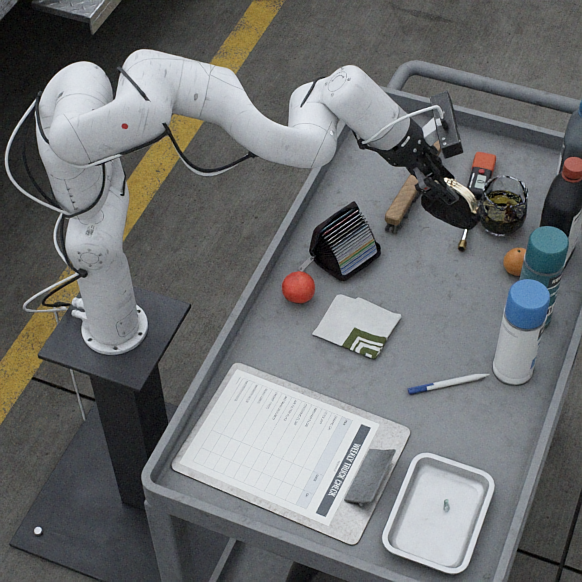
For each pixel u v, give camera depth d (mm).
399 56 3677
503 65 3639
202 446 1831
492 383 1900
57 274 3125
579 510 2653
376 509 1757
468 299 2014
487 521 1740
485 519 1742
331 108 1721
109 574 2550
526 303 1752
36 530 2611
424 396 1887
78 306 2203
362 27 3775
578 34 3730
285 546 1696
